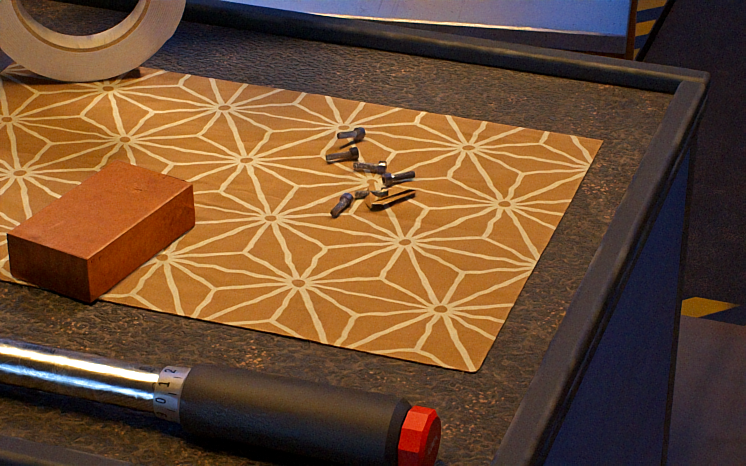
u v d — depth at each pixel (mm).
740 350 2607
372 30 1236
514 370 934
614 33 1510
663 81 1184
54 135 1134
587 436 1011
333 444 852
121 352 947
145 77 1199
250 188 1081
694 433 2449
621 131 1143
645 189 1061
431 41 1224
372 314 973
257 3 1556
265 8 1263
